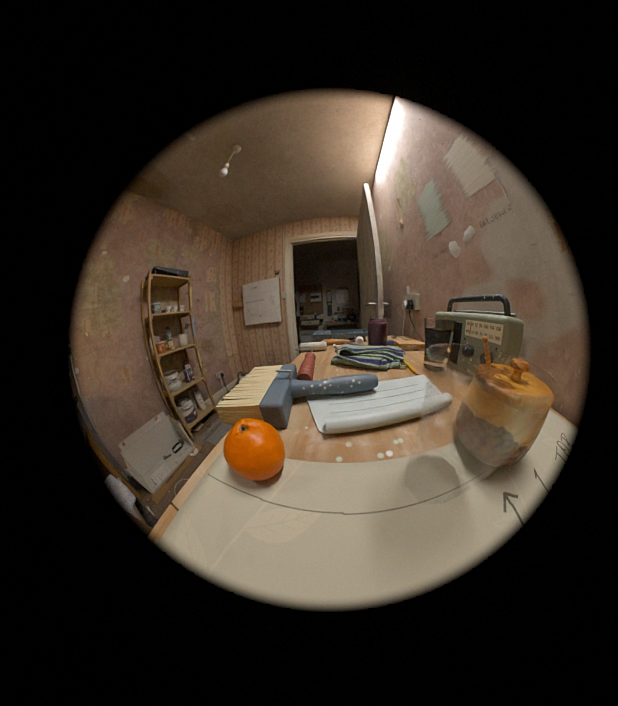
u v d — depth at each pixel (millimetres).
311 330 3618
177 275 632
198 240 882
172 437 566
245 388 177
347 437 135
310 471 95
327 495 72
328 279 3247
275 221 1320
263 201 886
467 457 69
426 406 142
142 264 335
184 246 729
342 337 632
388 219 715
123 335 292
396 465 91
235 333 1882
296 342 1899
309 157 422
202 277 1122
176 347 825
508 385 53
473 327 185
